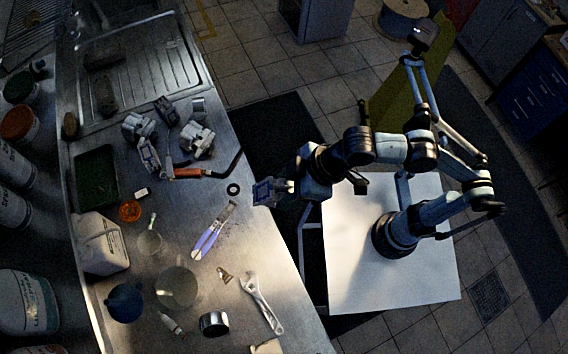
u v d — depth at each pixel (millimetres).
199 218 946
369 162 455
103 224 771
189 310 839
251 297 868
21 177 478
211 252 909
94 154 993
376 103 1930
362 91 2300
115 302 740
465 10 1087
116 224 890
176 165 990
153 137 1005
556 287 1798
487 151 2192
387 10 2411
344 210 1046
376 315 1691
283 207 604
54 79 615
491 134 2264
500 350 1624
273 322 839
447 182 2059
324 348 826
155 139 1038
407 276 973
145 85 1133
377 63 2434
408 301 941
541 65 1731
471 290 1775
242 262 905
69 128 988
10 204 429
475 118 2308
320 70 2348
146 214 936
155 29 1259
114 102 1058
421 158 431
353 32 2562
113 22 1605
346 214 1041
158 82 1142
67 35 1225
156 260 885
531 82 1869
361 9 2711
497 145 2226
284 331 838
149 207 945
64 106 1065
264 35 2460
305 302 874
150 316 821
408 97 1654
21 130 504
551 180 2159
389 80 1757
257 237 937
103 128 1042
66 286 453
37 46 931
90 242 708
